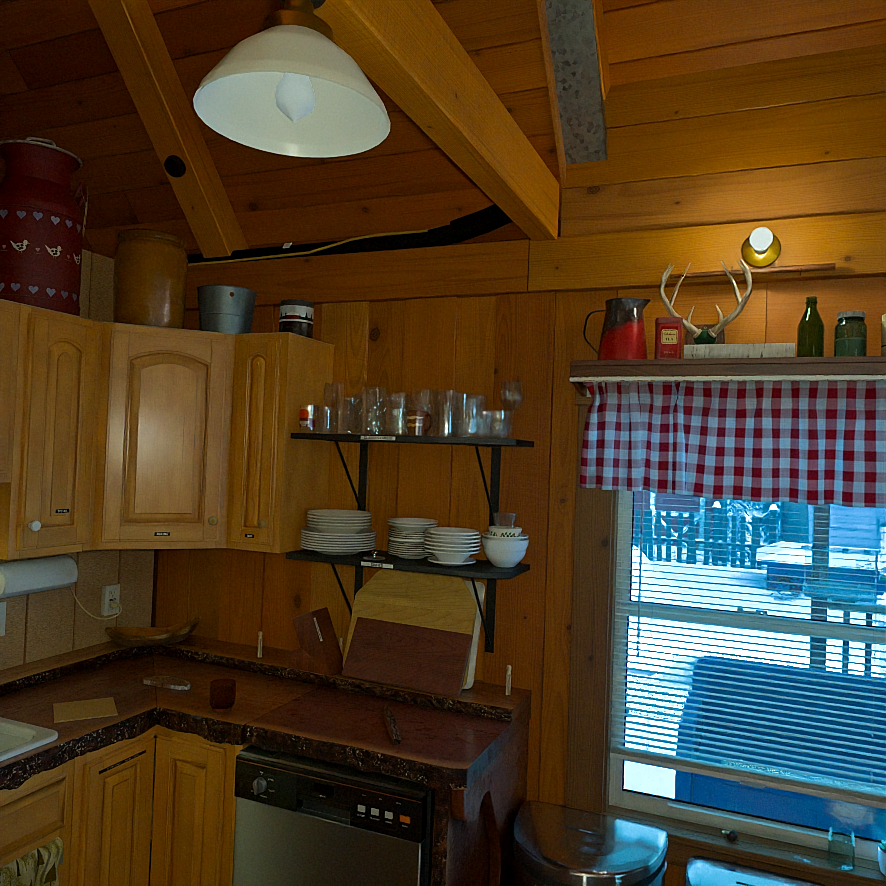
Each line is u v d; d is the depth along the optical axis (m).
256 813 2.166
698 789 3.134
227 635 3.018
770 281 2.296
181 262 2.703
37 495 2.281
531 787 2.521
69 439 2.383
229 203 3.034
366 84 1.107
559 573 2.528
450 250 2.670
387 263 2.766
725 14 2.265
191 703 2.392
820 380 2.076
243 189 2.983
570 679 2.482
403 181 2.742
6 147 2.339
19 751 1.960
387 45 1.366
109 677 2.627
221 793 2.245
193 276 3.111
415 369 2.740
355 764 2.080
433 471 2.699
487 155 1.868
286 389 2.589
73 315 2.406
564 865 2.042
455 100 1.667
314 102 1.180
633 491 2.328
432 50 1.547
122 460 2.517
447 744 2.131
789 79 2.292
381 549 2.788
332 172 2.810
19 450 2.244
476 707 2.370
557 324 2.561
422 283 2.708
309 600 2.899
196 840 2.274
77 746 2.087
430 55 1.538
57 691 2.460
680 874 2.348
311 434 2.578
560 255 2.516
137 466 2.536
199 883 2.269
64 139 3.104
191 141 2.824
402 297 2.739
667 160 2.422
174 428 2.581
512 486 2.583
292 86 1.148
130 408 2.537
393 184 2.763
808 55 2.274
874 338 2.195
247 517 2.615
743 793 3.067
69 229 2.389
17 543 2.240
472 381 2.673
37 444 2.276
